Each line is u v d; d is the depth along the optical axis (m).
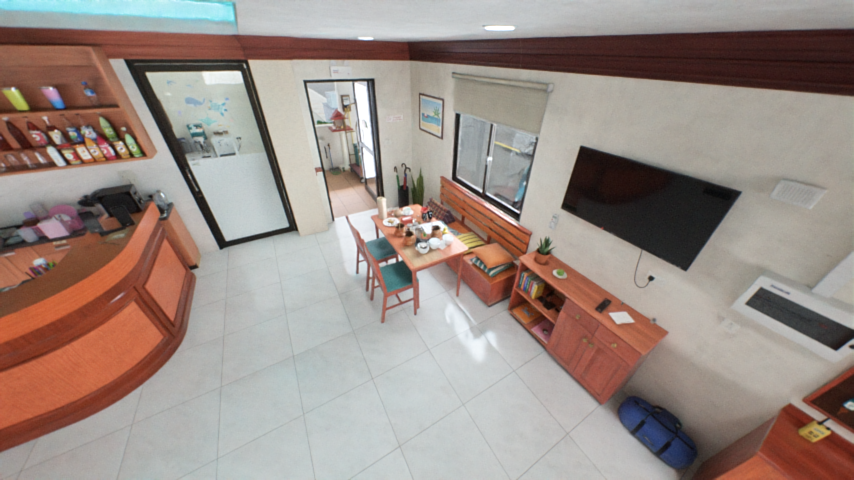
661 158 1.772
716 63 1.441
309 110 3.815
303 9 0.981
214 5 2.743
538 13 0.940
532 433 2.180
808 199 1.284
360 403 2.340
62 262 2.099
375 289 3.465
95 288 2.016
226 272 3.667
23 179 2.785
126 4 2.469
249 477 1.917
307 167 3.940
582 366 2.367
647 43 1.641
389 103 4.295
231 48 3.083
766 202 1.430
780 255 1.436
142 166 3.199
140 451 2.024
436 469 1.979
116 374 2.260
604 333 2.092
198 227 3.791
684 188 1.645
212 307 3.169
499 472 1.971
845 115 1.166
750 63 1.339
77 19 2.299
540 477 1.952
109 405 2.270
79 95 2.704
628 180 1.901
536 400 2.390
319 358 2.674
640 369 2.275
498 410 2.317
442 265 3.883
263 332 2.905
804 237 1.351
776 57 1.268
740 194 1.455
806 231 1.340
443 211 3.968
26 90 2.530
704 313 1.791
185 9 2.660
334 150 6.848
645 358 2.168
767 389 1.618
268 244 4.212
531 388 2.475
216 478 1.909
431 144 4.251
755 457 1.423
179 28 2.613
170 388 2.406
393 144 4.662
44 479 1.877
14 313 1.695
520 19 1.113
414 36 2.518
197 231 3.808
